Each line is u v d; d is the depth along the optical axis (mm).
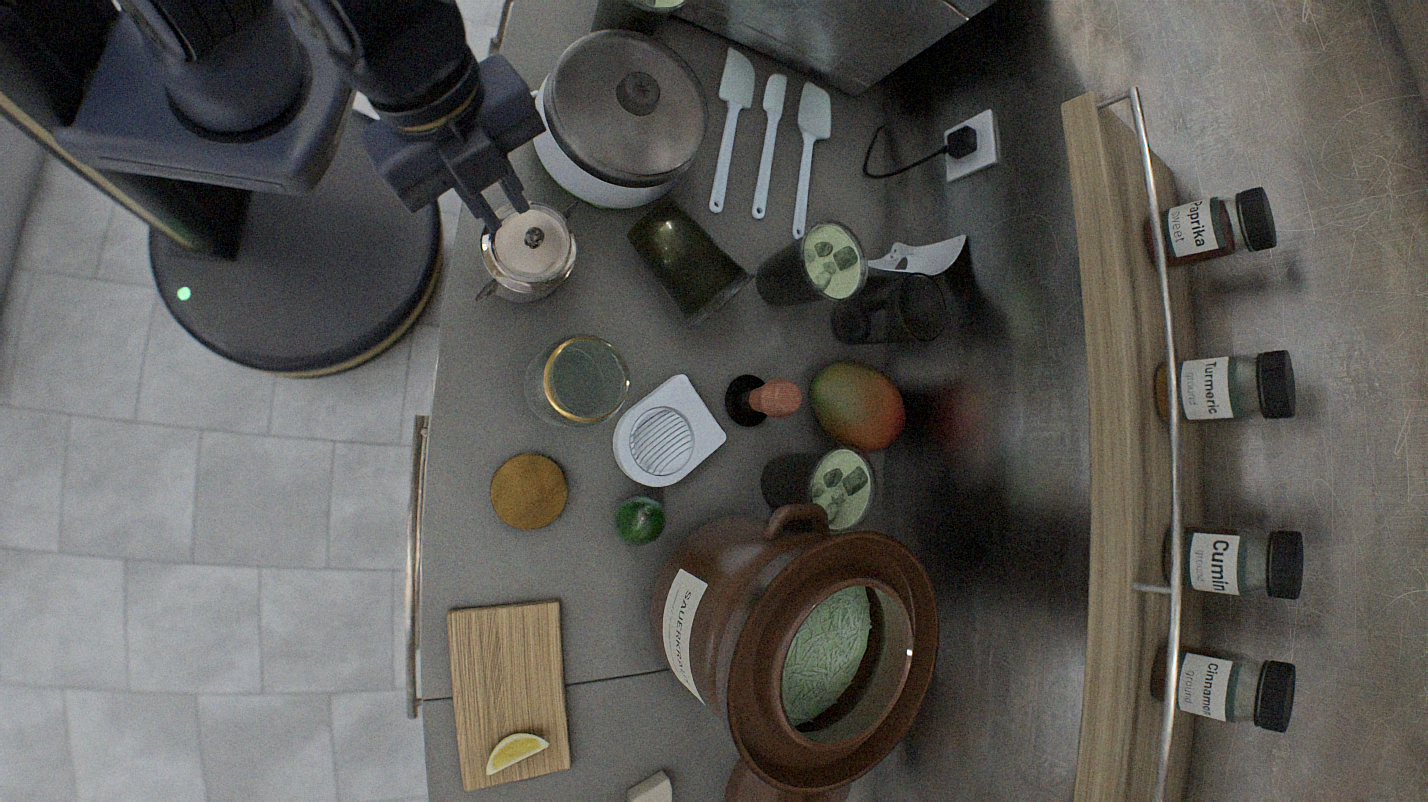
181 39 291
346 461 1042
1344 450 346
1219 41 453
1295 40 392
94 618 656
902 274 689
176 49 294
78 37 300
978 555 631
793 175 757
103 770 589
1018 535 591
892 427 680
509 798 432
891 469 774
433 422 458
